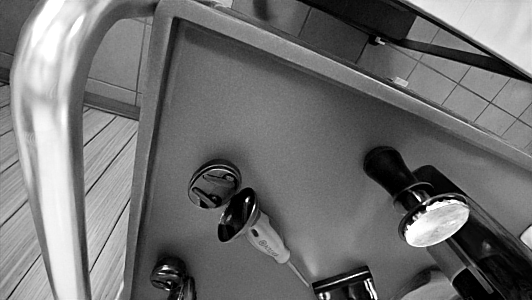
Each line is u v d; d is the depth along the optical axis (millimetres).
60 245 123
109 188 631
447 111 605
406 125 235
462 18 297
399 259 385
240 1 852
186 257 320
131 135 862
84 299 167
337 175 263
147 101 173
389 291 453
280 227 303
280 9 880
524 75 385
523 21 305
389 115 226
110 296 427
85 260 148
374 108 220
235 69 188
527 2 291
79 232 129
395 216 317
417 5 284
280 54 164
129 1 110
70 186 108
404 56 1026
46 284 399
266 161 242
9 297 362
